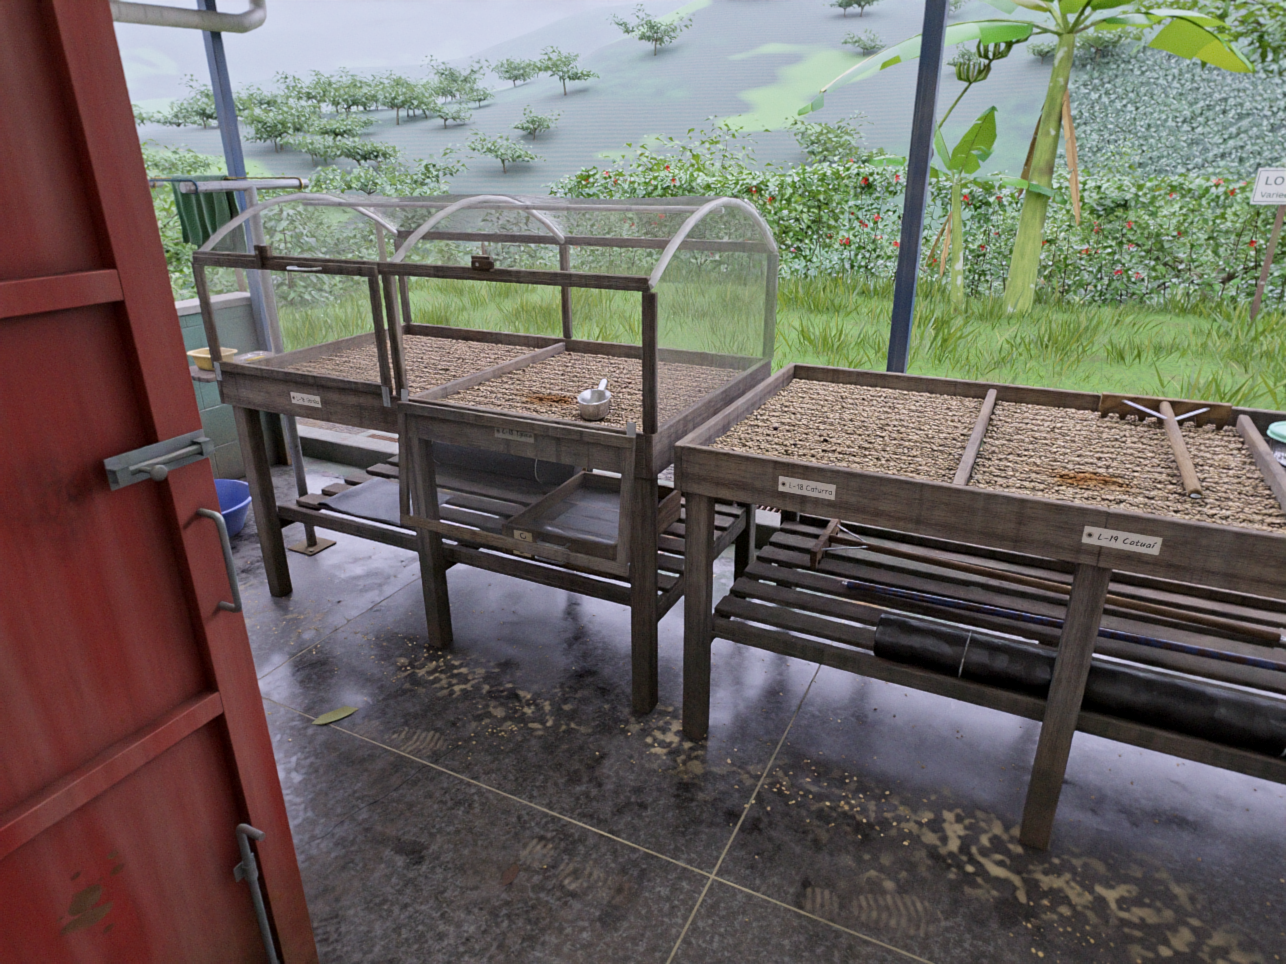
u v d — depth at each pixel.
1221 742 1.731
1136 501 1.688
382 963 1.627
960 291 8.355
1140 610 2.204
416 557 3.310
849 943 1.659
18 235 0.965
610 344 3.036
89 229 1.035
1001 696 1.847
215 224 3.326
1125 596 2.334
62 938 1.148
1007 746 2.210
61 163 0.994
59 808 1.088
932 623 2.187
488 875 1.826
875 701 2.400
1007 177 7.904
